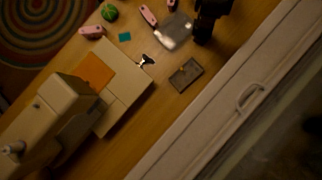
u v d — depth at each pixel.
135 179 0.525
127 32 0.823
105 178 0.766
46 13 1.742
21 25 1.761
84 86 0.605
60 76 0.531
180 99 0.764
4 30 1.781
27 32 1.744
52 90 0.521
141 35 0.815
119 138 0.777
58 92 0.518
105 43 0.751
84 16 1.690
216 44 0.770
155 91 0.780
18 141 0.513
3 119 0.852
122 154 0.768
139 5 0.832
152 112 0.772
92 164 0.779
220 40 0.770
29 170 0.599
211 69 0.762
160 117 0.766
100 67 0.739
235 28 0.768
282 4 0.528
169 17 0.808
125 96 0.717
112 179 0.762
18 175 0.559
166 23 0.807
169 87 0.775
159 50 0.798
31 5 1.776
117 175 0.761
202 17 0.490
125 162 0.763
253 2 0.771
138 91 0.712
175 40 0.794
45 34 1.719
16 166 0.521
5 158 0.523
